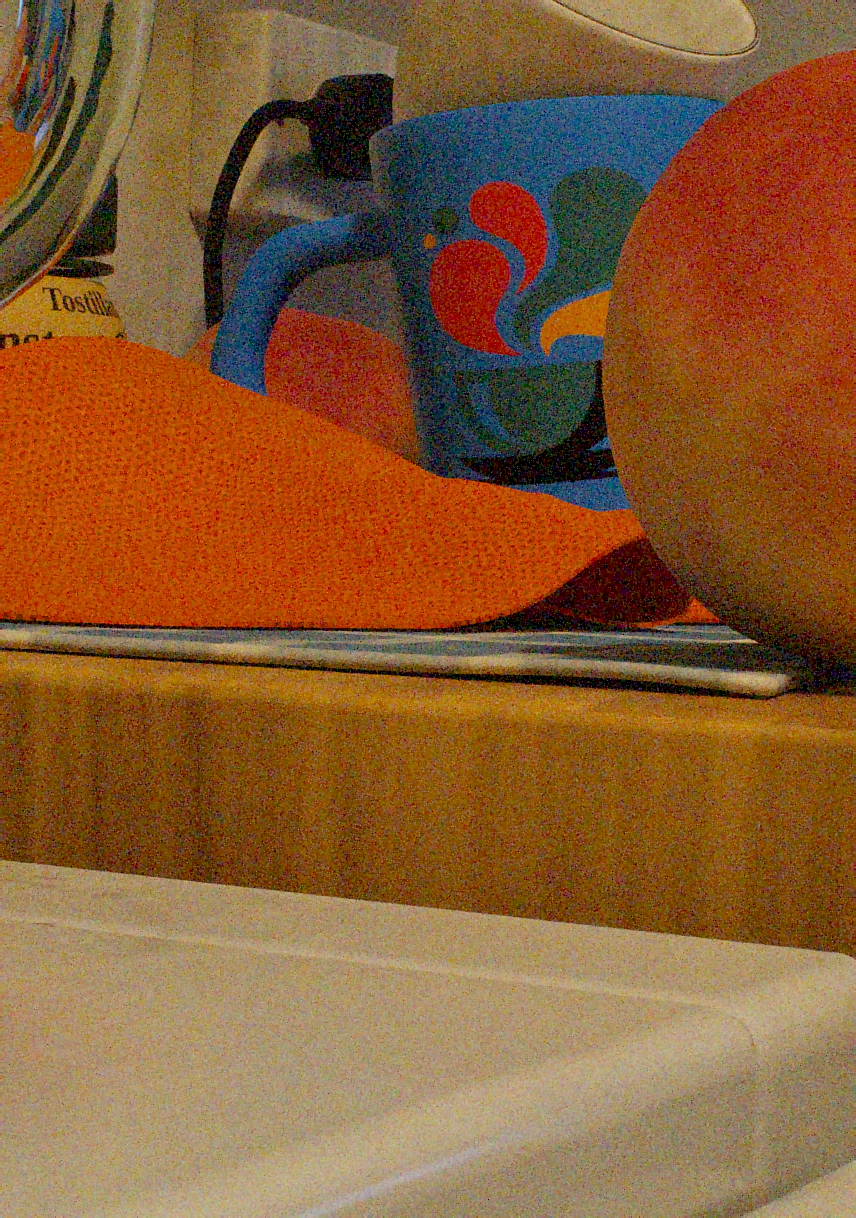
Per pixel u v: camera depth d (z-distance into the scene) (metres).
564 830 0.320
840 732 0.305
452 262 0.674
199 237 1.017
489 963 0.264
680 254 0.345
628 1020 0.238
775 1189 0.249
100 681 0.350
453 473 0.685
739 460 0.338
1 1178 0.176
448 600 0.460
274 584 0.489
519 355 0.669
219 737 0.342
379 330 1.128
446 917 0.292
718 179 0.345
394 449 0.860
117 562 0.506
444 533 0.480
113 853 0.349
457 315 0.676
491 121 0.664
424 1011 0.239
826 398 0.330
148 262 0.991
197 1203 0.175
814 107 0.343
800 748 0.307
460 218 0.671
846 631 0.348
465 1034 0.229
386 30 1.122
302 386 0.848
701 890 0.313
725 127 0.352
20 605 0.459
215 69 1.003
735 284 0.338
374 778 0.332
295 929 0.281
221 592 0.489
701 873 0.313
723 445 0.339
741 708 0.318
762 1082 0.247
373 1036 0.227
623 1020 0.238
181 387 0.552
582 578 0.512
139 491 0.530
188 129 1.008
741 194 0.341
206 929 0.279
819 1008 0.260
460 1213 0.200
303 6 1.069
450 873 0.327
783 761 0.308
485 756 0.325
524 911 0.323
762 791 0.309
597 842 0.318
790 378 0.332
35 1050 0.217
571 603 0.497
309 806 0.336
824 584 0.342
